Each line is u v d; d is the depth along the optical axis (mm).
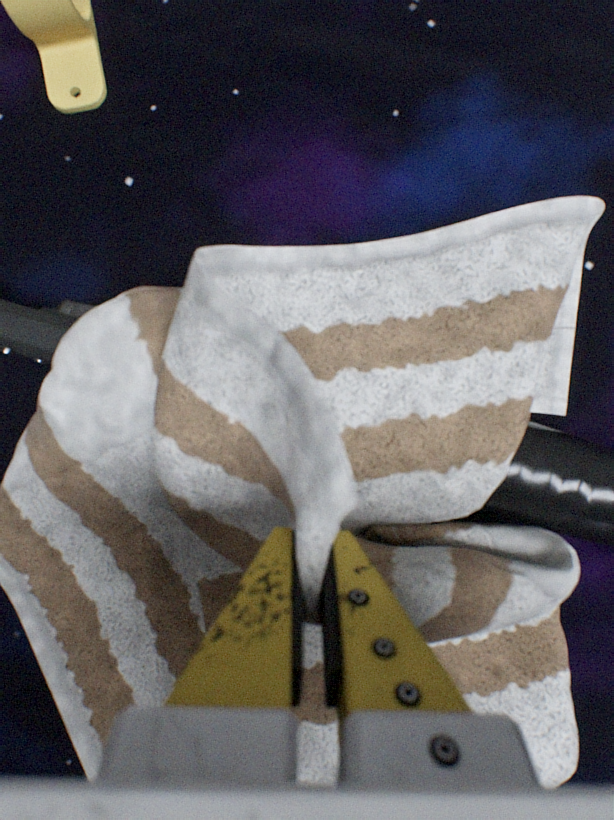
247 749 61
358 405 136
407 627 82
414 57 183
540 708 147
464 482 138
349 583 90
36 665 169
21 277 180
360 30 184
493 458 137
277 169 181
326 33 184
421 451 137
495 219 148
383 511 145
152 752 60
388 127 181
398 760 62
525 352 140
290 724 65
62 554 165
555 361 171
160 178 181
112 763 59
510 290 143
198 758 60
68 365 135
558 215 145
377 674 74
